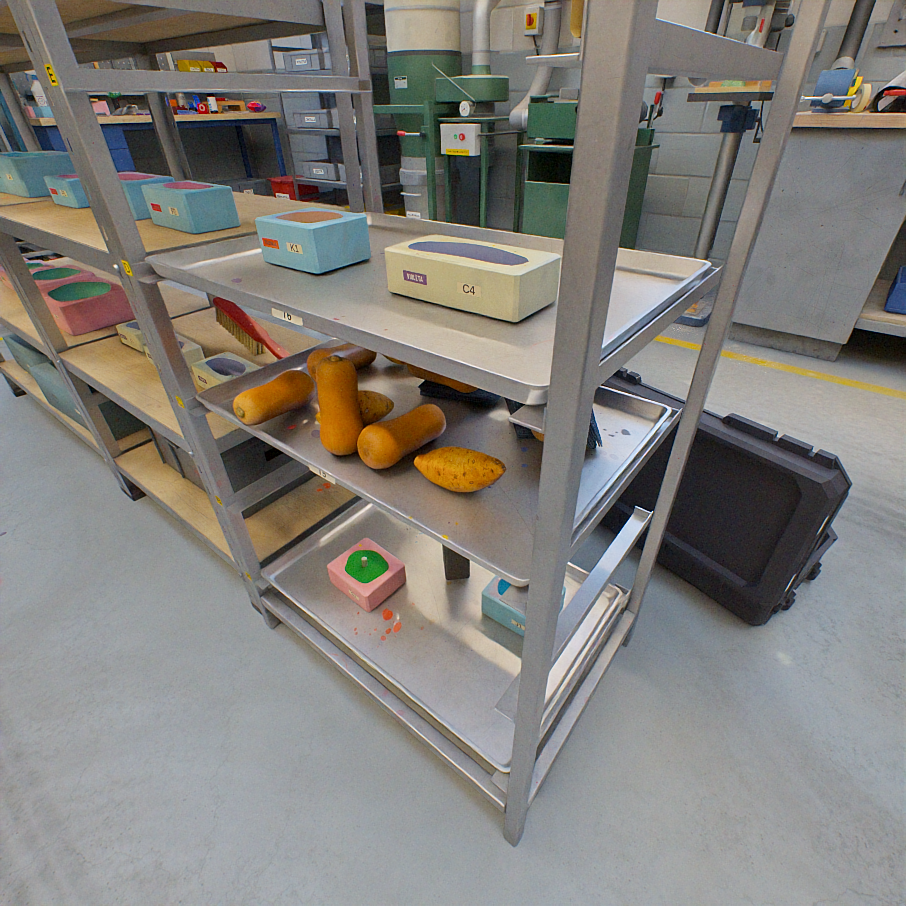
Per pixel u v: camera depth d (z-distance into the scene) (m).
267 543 1.110
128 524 1.368
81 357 1.177
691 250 2.865
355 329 0.429
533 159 2.737
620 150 0.231
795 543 0.852
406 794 0.825
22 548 1.298
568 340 0.289
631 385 1.042
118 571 1.230
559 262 0.515
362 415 0.682
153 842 0.775
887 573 1.196
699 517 1.016
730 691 0.962
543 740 0.892
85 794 0.831
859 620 1.089
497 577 0.920
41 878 0.741
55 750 0.888
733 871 0.738
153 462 1.368
